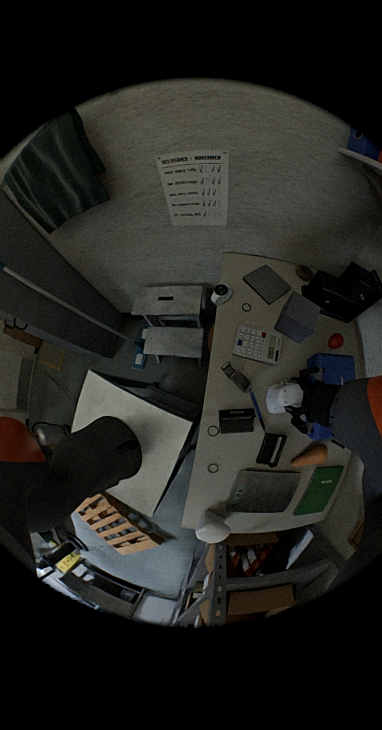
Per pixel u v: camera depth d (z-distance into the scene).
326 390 0.190
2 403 0.900
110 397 0.477
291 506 0.294
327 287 0.358
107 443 0.333
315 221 0.312
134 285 0.933
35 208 0.190
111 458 0.310
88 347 1.006
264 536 0.299
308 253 0.463
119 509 0.869
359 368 0.391
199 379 1.190
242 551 0.334
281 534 0.355
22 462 0.085
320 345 0.430
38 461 0.126
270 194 0.285
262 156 0.161
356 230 0.241
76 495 0.165
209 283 0.837
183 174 0.266
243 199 0.333
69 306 0.644
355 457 0.280
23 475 0.071
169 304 0.814
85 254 0.624
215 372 0.454
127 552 0.617
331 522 0.190
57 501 0.113
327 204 0.224
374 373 0.305
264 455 0.359
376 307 0.293
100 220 0.427
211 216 0.426
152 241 0.573
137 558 0.643
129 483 0.389
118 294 1.057
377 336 0.299
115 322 1.301
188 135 0.125
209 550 0.338
